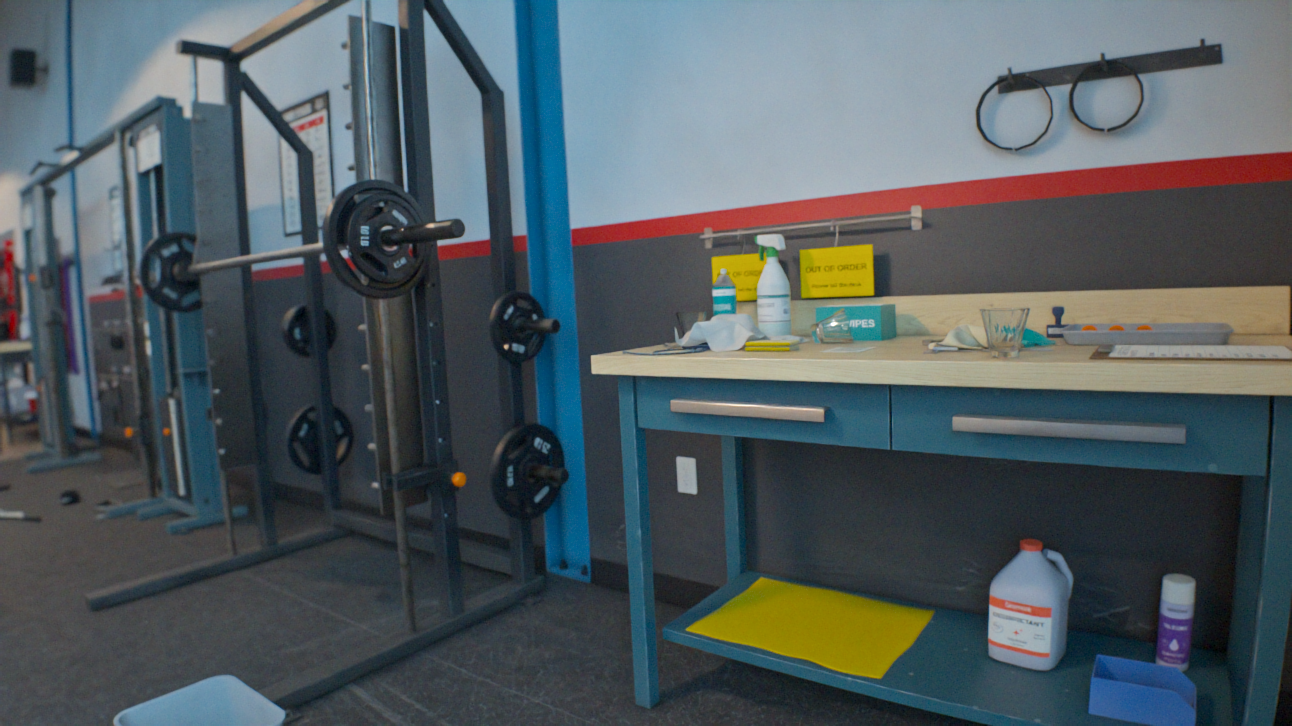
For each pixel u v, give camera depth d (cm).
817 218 203.2
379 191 202.3
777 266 195.4
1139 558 162.4
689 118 224.8
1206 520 153.4
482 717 182.8
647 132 234.6
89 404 622.2
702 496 234.8
